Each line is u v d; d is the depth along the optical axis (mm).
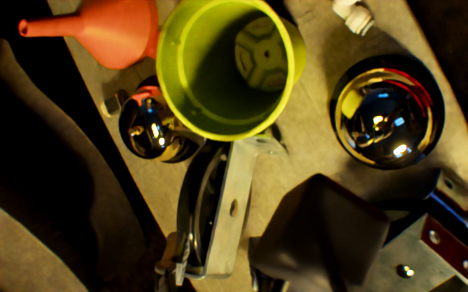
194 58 278
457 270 205
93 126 761
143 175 404
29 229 362
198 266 295
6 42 444
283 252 83
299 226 85
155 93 334
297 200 90
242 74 321
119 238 655
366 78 249
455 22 645
